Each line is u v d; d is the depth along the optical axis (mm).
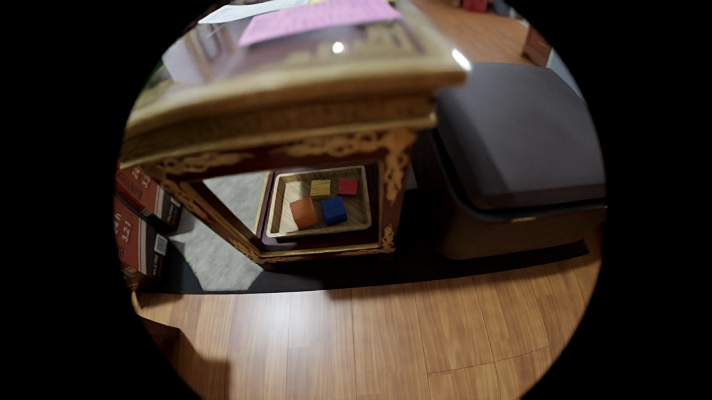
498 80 501
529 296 607
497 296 618
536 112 423
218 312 645
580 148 360
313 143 291
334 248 607
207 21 358
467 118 421
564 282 613
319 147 298
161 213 749
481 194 345
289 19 293
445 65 185
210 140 255
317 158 314
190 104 194
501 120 411
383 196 404
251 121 240
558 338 524
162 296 676
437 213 518
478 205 362
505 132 391
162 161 290
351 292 661
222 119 233
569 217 397
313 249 610
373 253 636
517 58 1513
